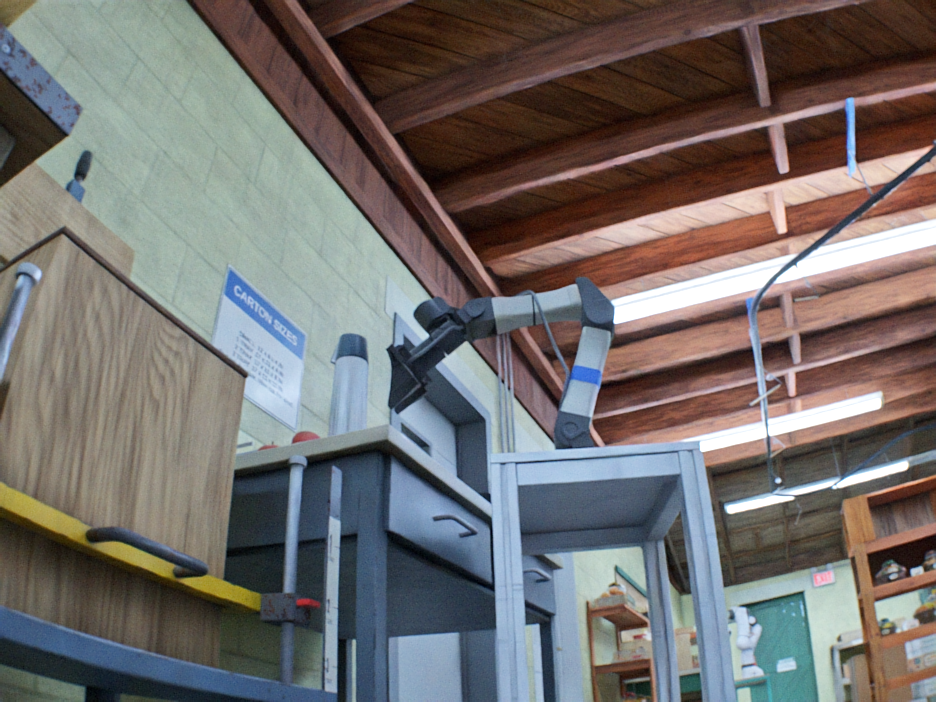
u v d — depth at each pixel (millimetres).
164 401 874
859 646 8240
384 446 1126
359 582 1020
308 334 2304
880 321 5106
